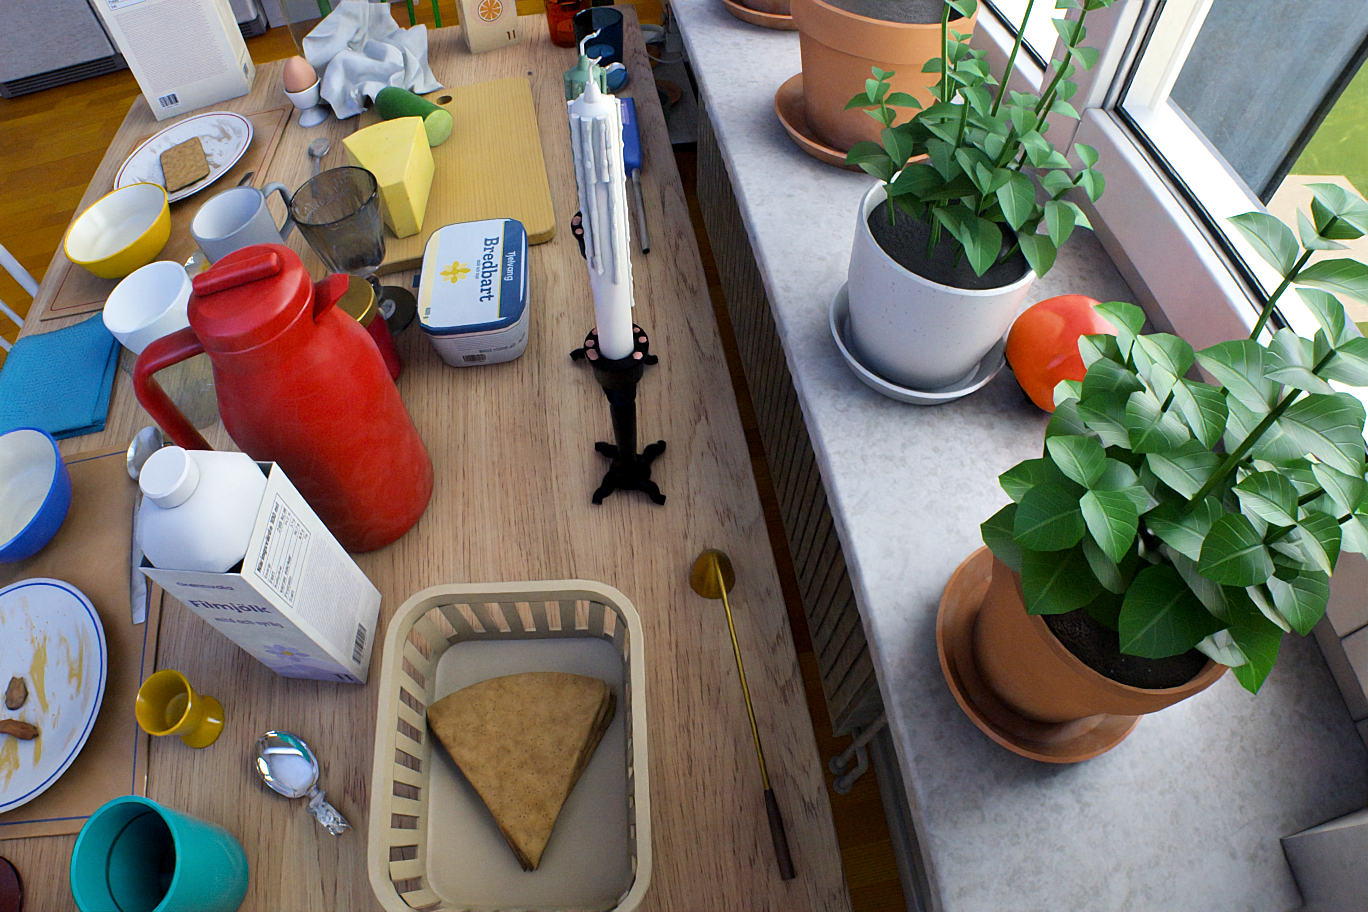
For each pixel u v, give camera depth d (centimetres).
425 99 83.7
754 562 59.2
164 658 54.3
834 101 62.7
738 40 79.3
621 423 55.5
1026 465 30.0
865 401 53.3
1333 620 39.7
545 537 60.3
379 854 41.5
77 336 71.4
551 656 55.1
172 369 69.7
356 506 53.8
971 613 44.5
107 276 72.9
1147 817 38.2
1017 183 39.4
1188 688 29.9
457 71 96.6
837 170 66.8
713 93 73.4
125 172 85.1
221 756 50.5
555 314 72.5
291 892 45.8
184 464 35.6
